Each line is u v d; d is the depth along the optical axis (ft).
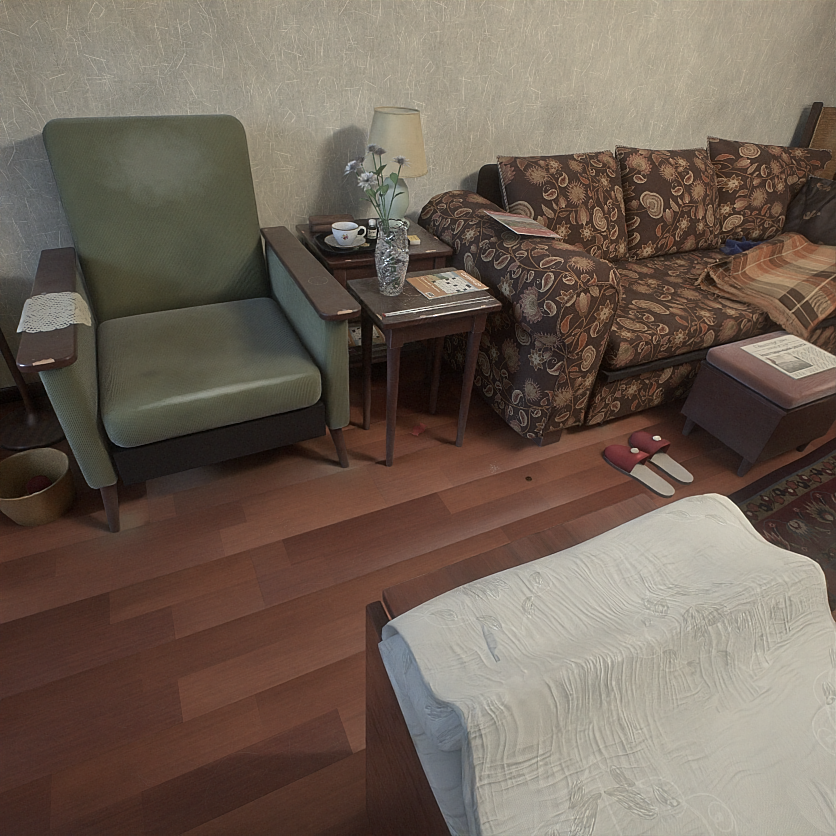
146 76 5.155
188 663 3.954
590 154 6.926
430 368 6.940
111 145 4.859
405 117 5.553
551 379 5.447
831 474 6.118
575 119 7.497
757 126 9.099
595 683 1.317
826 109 9.037
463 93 6.606
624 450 5.999
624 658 1.347
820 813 1.241
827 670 1.534
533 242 5.355
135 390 4.314
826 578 4.900
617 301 5.142
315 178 6.432
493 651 1.421
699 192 7.369
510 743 1.238
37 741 3.457
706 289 6.691
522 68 6.742
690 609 1.476
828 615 1.651
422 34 6.013
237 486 5.449
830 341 7.826
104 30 4.819
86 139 4.764
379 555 4.865
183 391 4.381
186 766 3.409
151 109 5.328
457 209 6.267
